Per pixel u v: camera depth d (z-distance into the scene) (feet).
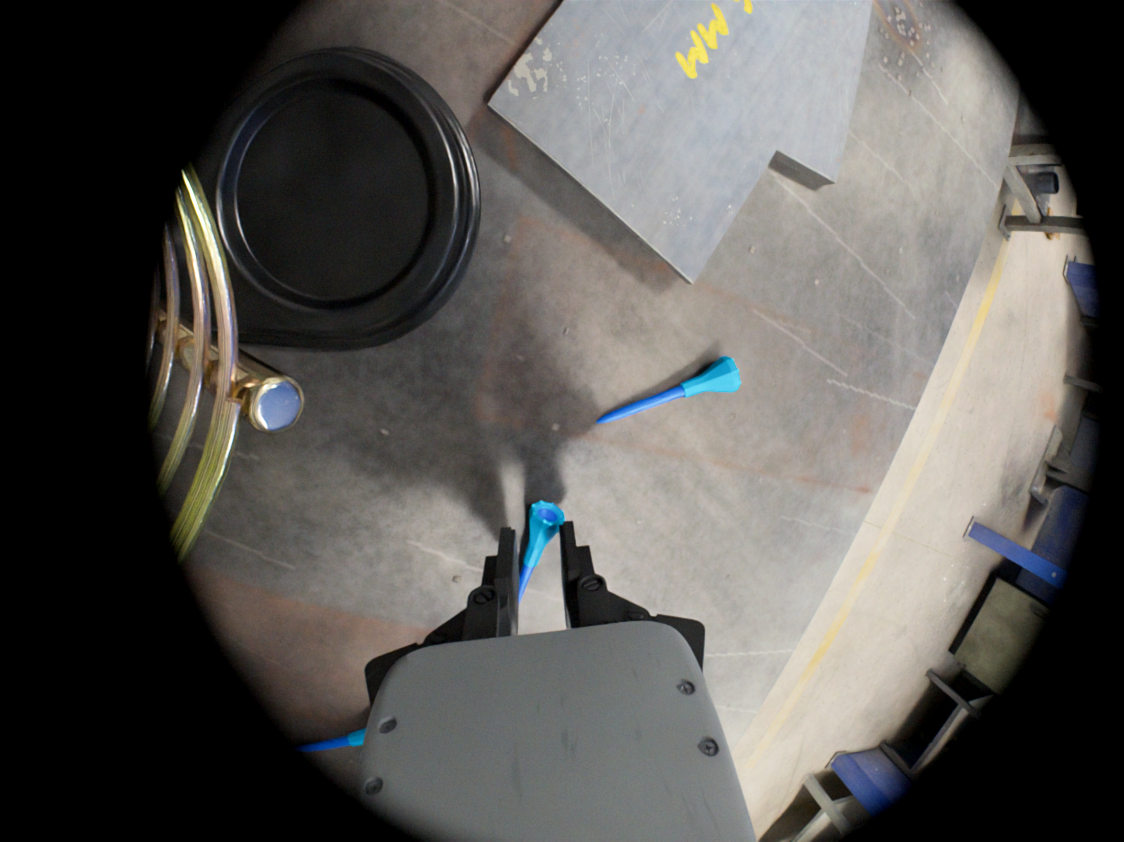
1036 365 6.351
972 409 5.839
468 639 0.452
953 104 0.875
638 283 0.716
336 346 0.576
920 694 7.498
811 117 0.722
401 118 0.511
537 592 0.777
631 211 0.634
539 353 0.686
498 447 0.696
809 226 0.805
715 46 0.619
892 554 5.872
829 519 0.998
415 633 0.714
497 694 0.354
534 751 0.301
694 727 0.332
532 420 0.705
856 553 5.555
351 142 0.507
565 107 0.572
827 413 0.921
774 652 1.043
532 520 0.693
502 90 0.541
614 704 0.348
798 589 1.017
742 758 5.832
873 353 0.932
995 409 6.088
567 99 0.571
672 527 0.846
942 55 0.838
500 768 0.286
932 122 0.862
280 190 0.490
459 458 0.678
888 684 6.832
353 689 0.696
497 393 0.677
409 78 0.533
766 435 0.876
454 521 0.697
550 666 0.390
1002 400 6.117
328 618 0.657
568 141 0.584
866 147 0.814
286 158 0.484
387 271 0.555
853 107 0.785
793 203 0.783
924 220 0.908
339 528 0.636
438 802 0.256
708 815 0.260
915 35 0.802
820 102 0.722
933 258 0.941
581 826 0.247
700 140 0.645
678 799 0.271
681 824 0.252
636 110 0.604
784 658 1.064
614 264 0.696
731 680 1.013
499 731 0.317
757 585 0.963
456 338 0.639
